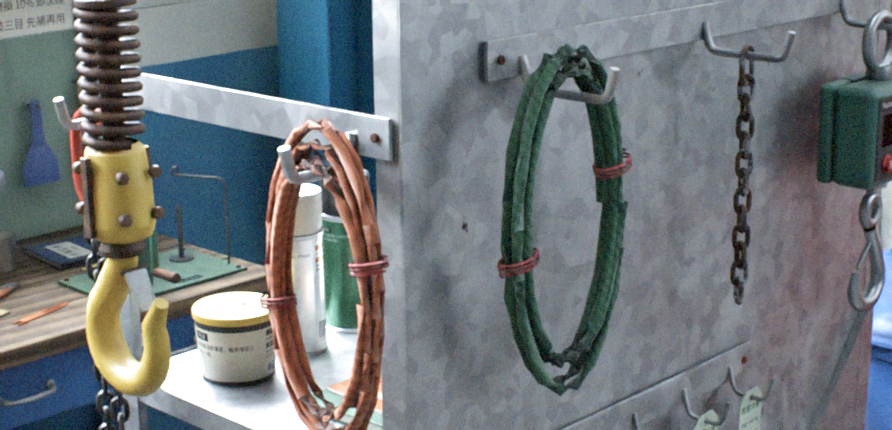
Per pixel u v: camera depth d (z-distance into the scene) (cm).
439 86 142.9
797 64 190.3
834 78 198.0
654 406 177.4
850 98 186.8
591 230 164.1
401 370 146.5
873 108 185.3
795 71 190.2
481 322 153.1
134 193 112.7
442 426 151.4
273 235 145.8
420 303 145.8
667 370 179.8
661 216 173.4
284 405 172.3
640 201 169.9
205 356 178.3
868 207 195.3
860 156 187.3
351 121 143.5
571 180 160.0
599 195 153.7
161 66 397.0
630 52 162.4
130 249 114.8
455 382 151.7
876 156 187.2
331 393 172.1
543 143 155.6
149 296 115.6
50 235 376.0
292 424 167.0
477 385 154.3
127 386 117.2
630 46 162.2
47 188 374.8
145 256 330.7
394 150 141.2
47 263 351.8
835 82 190.0
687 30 169.6
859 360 217.1
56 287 334.5
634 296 172.1
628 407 173.5
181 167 407.4
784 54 164.8
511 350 157.4
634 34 162.4
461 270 149.5
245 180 424.7
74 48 373.7
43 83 368.8
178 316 325.8
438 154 144.3
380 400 168.9
